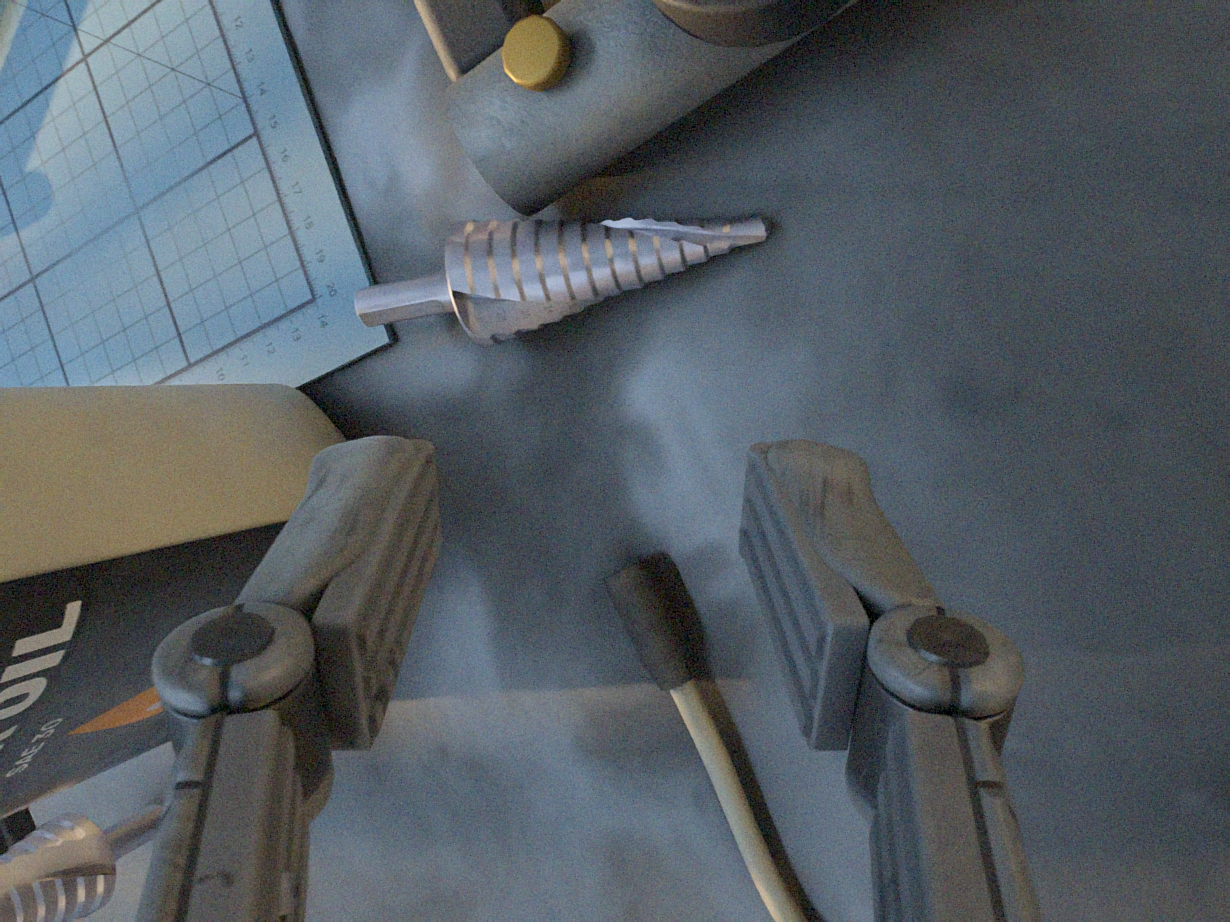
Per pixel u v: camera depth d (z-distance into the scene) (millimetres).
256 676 67
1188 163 175
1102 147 180
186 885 52
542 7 209
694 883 226
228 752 62
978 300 190
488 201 231
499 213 230
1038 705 193
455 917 254
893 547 87
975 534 195
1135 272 180
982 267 190
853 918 212
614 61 182
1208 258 175
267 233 254
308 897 273
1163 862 187
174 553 179
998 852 55
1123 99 178
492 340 213
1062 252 184
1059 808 193
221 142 257
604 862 235
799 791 214
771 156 204
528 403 232
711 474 215
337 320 248
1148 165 177
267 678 68
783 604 89
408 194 239
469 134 194
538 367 230
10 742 175
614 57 181
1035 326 187
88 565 162
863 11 194
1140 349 180
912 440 198
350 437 253
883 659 71
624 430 223
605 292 207
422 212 238
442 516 244
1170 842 186
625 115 189
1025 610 192
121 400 195
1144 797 187
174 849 54
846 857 211
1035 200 185
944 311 193
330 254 247
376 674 80
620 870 233
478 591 242
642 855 231
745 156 206
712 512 216
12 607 149
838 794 211
